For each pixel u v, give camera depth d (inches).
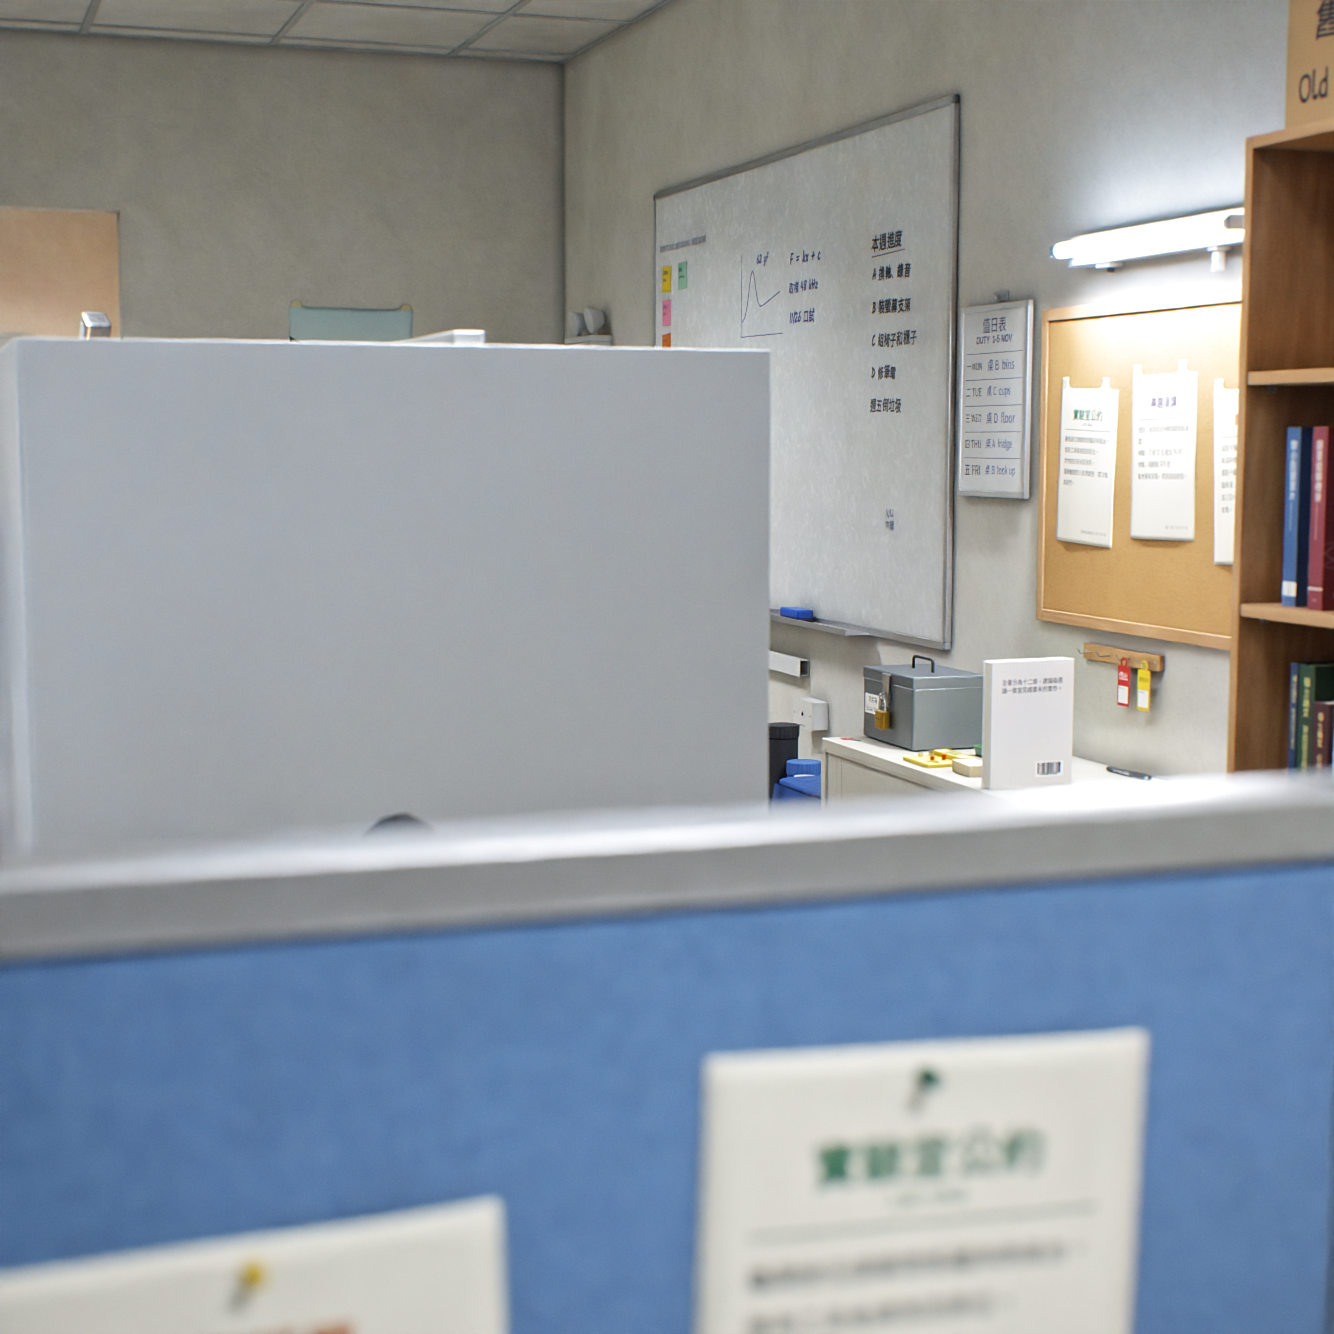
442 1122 33.61
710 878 34.60
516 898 33.55
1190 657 150.10
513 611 100.59
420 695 99.47
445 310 286.67
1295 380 118.50
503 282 288.89
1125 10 155.20
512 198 288.11
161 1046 32.03
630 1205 34.82
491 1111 33.86
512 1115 33.98
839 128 203.63
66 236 364.05
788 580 218.31
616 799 103.32
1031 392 170.25
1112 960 37.36
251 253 277.51
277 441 96.01
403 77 281.63
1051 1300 37.58
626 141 264.27
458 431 98.80
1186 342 148.38
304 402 96.24
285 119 277.18
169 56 271.62
